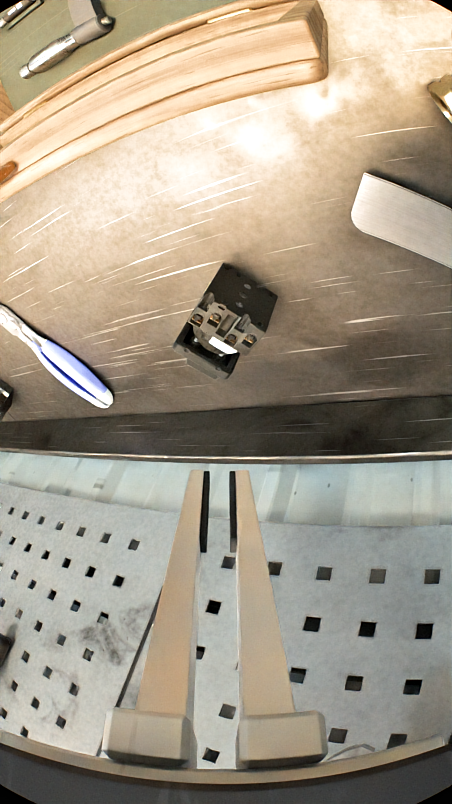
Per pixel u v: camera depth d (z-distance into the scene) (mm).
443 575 208
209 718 199
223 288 263
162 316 339
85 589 317
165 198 250
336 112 173
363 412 331
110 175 244
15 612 325
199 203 247
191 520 114
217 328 268
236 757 58
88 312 362
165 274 303
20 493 464
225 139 206
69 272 328
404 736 177
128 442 439
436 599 199
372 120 170
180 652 72
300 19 53
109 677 245
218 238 265
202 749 182
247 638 76
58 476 559
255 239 257
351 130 179
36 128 88
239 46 62
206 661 233
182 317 333
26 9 129
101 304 348
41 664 270
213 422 403
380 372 311
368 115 168
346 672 192
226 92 75
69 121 86
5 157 98
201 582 282
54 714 228
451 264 212
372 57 139
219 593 270
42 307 375
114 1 130
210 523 319
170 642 75
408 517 307
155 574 303
